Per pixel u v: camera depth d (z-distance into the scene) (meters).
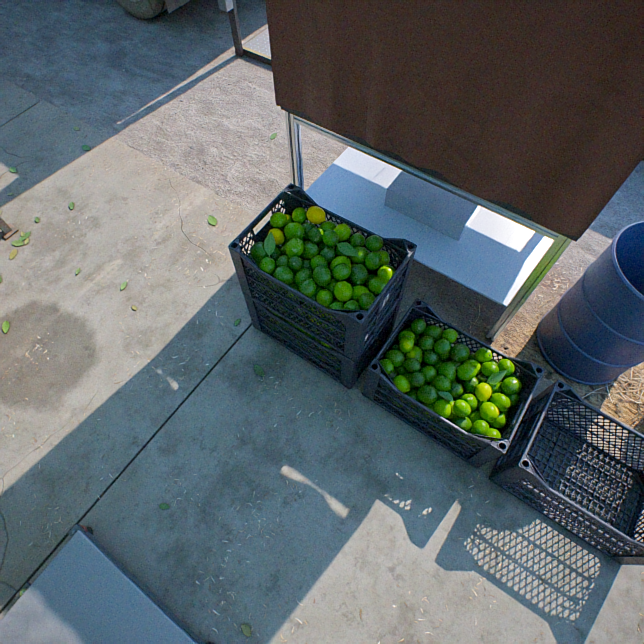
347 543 1.522
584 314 1.562
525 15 0.892
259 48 2.988
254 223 1.492
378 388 1.628
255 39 3.048
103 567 1.378
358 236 1.513
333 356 1.642
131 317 1.984
